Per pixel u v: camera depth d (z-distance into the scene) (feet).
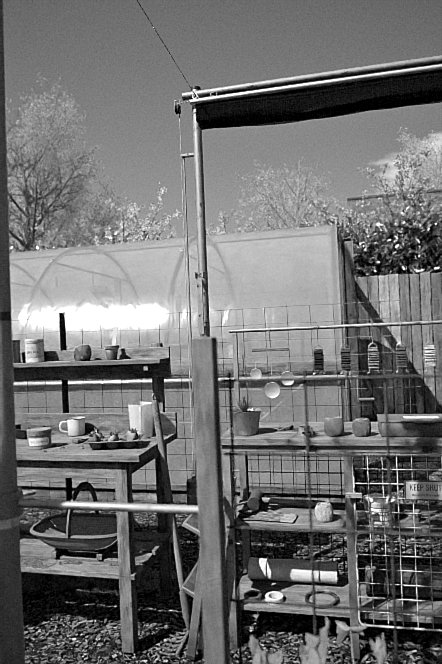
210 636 2.272
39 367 8.205
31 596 8.009
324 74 7.119
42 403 23.855
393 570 2.213
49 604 7.646
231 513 6.431
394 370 20.905
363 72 7.023
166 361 7.601
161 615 7.255
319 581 6.840
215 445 2.275
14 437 3.019
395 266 23.240
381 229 23.798
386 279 20.999
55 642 6.725
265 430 6.851
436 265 24.607
